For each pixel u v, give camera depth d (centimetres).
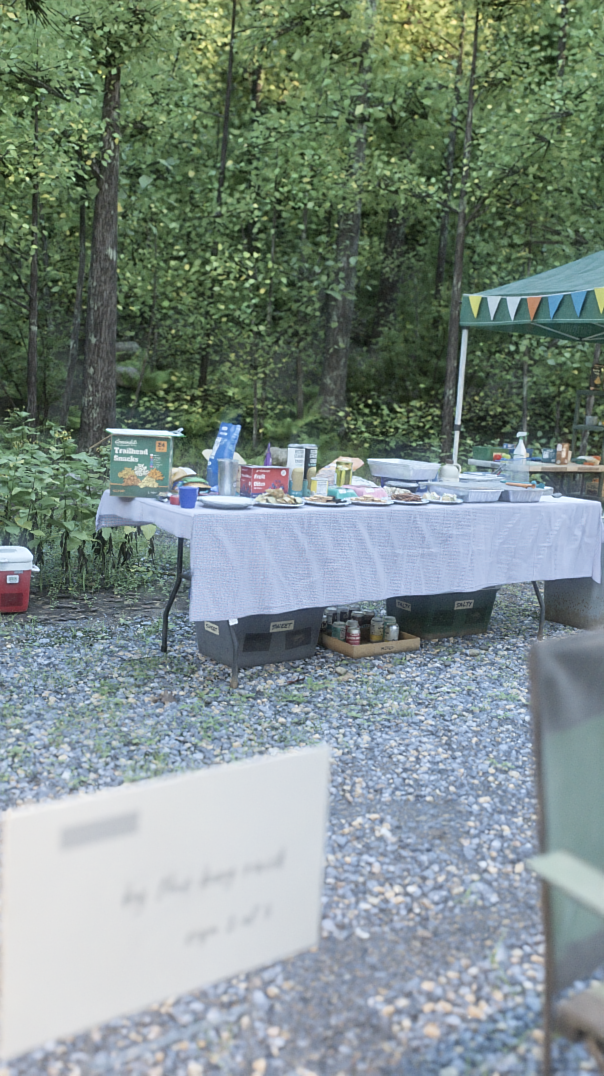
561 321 733.4
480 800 298.9
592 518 505.7
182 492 371.0
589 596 533.8
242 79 2664.9
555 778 128.3
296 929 136.3
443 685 415.0
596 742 136.0
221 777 124.4
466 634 508.1
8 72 841.5
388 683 413.6
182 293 1641.4
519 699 404.5
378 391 1866.5
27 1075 169.4
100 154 1129.2
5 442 1238.7
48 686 383.0
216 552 369.0
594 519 506.8
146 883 120.0
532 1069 178.9
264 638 425.8
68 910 114.0
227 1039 181.7
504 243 1441.2
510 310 769.4
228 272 1388.9
